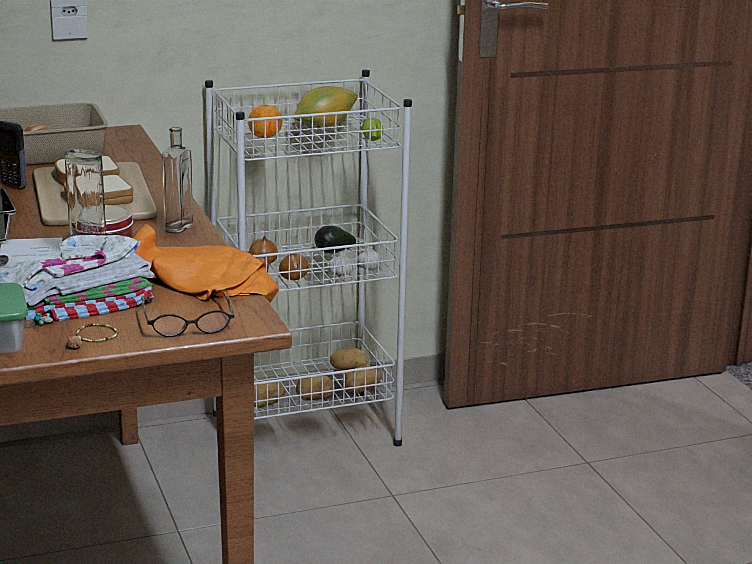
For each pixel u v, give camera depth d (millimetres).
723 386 3771
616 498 3230
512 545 3042
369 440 3460
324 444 3437
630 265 3619
